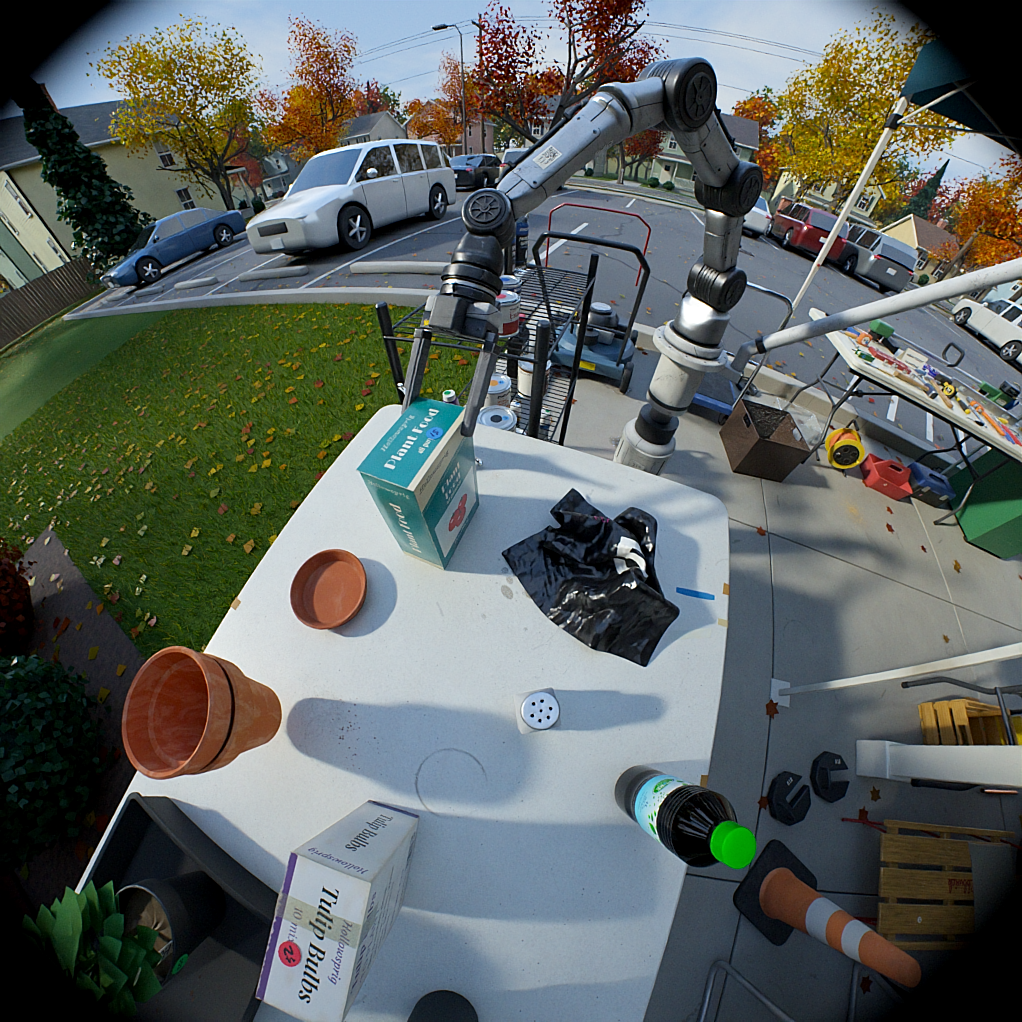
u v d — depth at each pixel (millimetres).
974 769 400
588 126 218
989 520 1140
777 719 897
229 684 246
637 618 389
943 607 1062
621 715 360
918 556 1248
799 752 818
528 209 281
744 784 787
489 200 255
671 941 536
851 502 1469
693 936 536
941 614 1042
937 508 1459
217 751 199
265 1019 136
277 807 279
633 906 229
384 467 318
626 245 739
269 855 244
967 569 1178
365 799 298
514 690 381
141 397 2113
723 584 456
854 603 1125
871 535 1337
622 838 275
